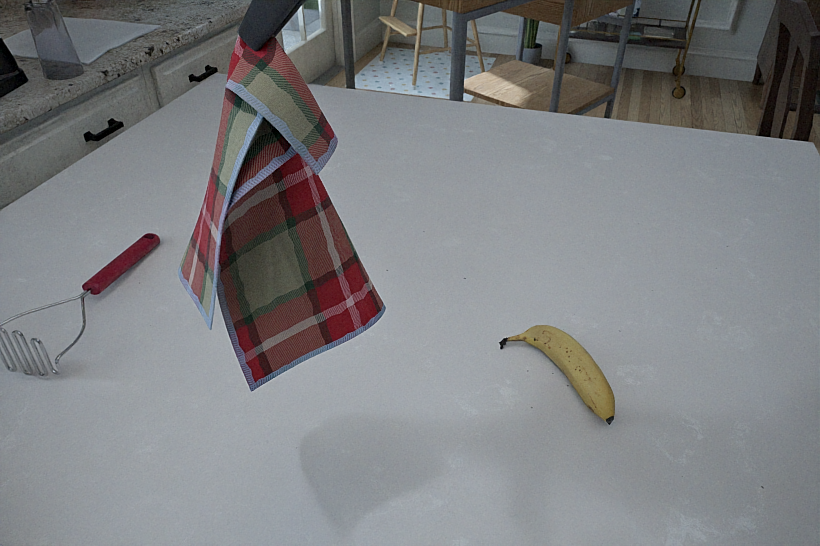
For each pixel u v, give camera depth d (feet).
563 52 6.811
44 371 2.228
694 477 1.935
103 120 4.606
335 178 3.466
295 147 0.955
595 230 3.053
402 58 13.722
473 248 2.926
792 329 2.483
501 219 3.131
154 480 1.920
